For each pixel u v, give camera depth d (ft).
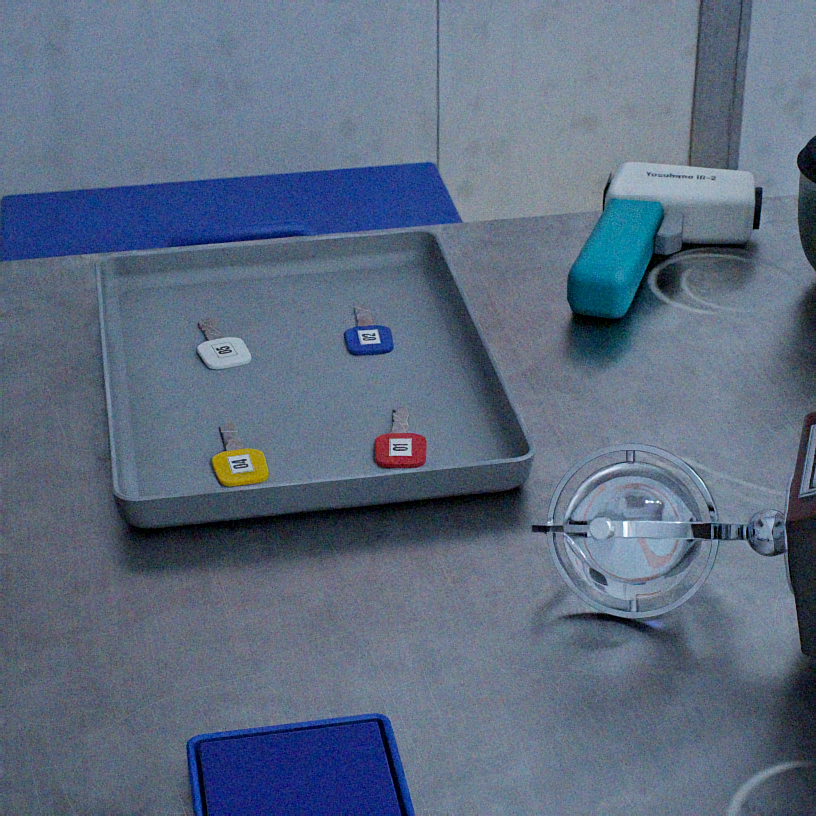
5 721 2.462
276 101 5.853
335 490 2.844
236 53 5.751
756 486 2.933
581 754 2.396
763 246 3.676
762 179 6.548
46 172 5.836
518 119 6.030
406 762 2.386
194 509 2.818
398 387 3.184
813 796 2.325
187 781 2.358
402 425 3.059
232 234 5.021
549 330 3.384
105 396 3.052
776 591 2.694
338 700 2.493
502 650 2.582
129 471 2.954
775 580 2.717
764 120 6.433
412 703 2.486
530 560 2.766
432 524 2.850
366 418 3.097
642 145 6.156
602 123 6.090
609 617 2.644
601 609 2.642
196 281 3.532
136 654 2.581
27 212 5.456
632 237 3.470
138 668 2.555
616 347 3.326
